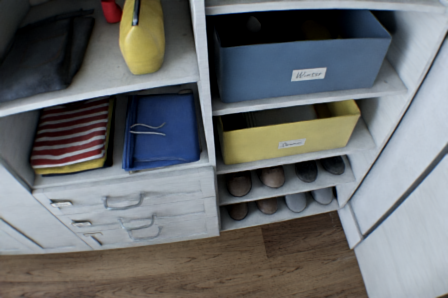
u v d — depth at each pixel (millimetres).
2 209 921
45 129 899
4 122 738
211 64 854
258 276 1334
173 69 666
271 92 757
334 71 729
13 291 1239
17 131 807
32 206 917
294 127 889
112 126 972
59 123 919
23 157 827
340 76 746
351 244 1371
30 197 870
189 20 780
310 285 1301
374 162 1135
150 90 1083
